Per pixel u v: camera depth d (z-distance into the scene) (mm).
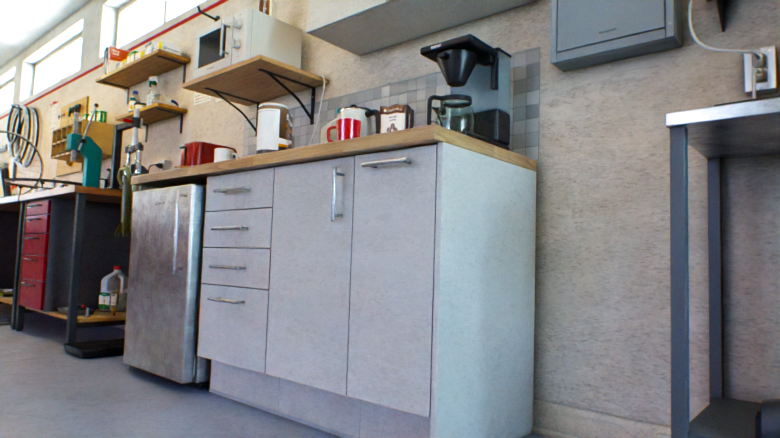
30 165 5615
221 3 3335
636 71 1677
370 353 1545
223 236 2088
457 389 1459
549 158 1845
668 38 1537
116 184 3209
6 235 4761
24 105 5916
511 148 1940
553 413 1755
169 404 1981
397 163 1532
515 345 1714
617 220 1681
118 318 3172
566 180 1799
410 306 1463
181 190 2239
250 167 1957
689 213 1551
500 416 1632
